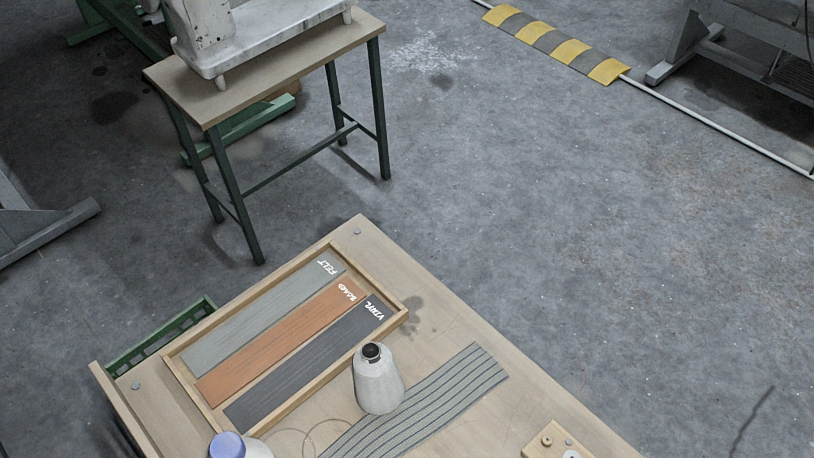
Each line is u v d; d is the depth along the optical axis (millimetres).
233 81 1617
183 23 1461
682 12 2292
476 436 810
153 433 832
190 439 825
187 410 850
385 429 819
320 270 969
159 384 876
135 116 2480
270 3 1681
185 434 829
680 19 2313
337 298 937
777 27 2047
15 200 2109
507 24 2731
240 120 2338
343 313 923
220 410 839
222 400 844
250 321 918
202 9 1444
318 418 835
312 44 1701
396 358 884
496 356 879
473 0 2871
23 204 2096
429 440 809
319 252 990
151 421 843
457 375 861
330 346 888
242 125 2340
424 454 799
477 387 848
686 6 2267
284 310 927
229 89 1597
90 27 2795
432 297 944
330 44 1698
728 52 2425
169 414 848
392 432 817
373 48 1792
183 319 1685
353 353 868
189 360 882
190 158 1890
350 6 1706
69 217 2093
